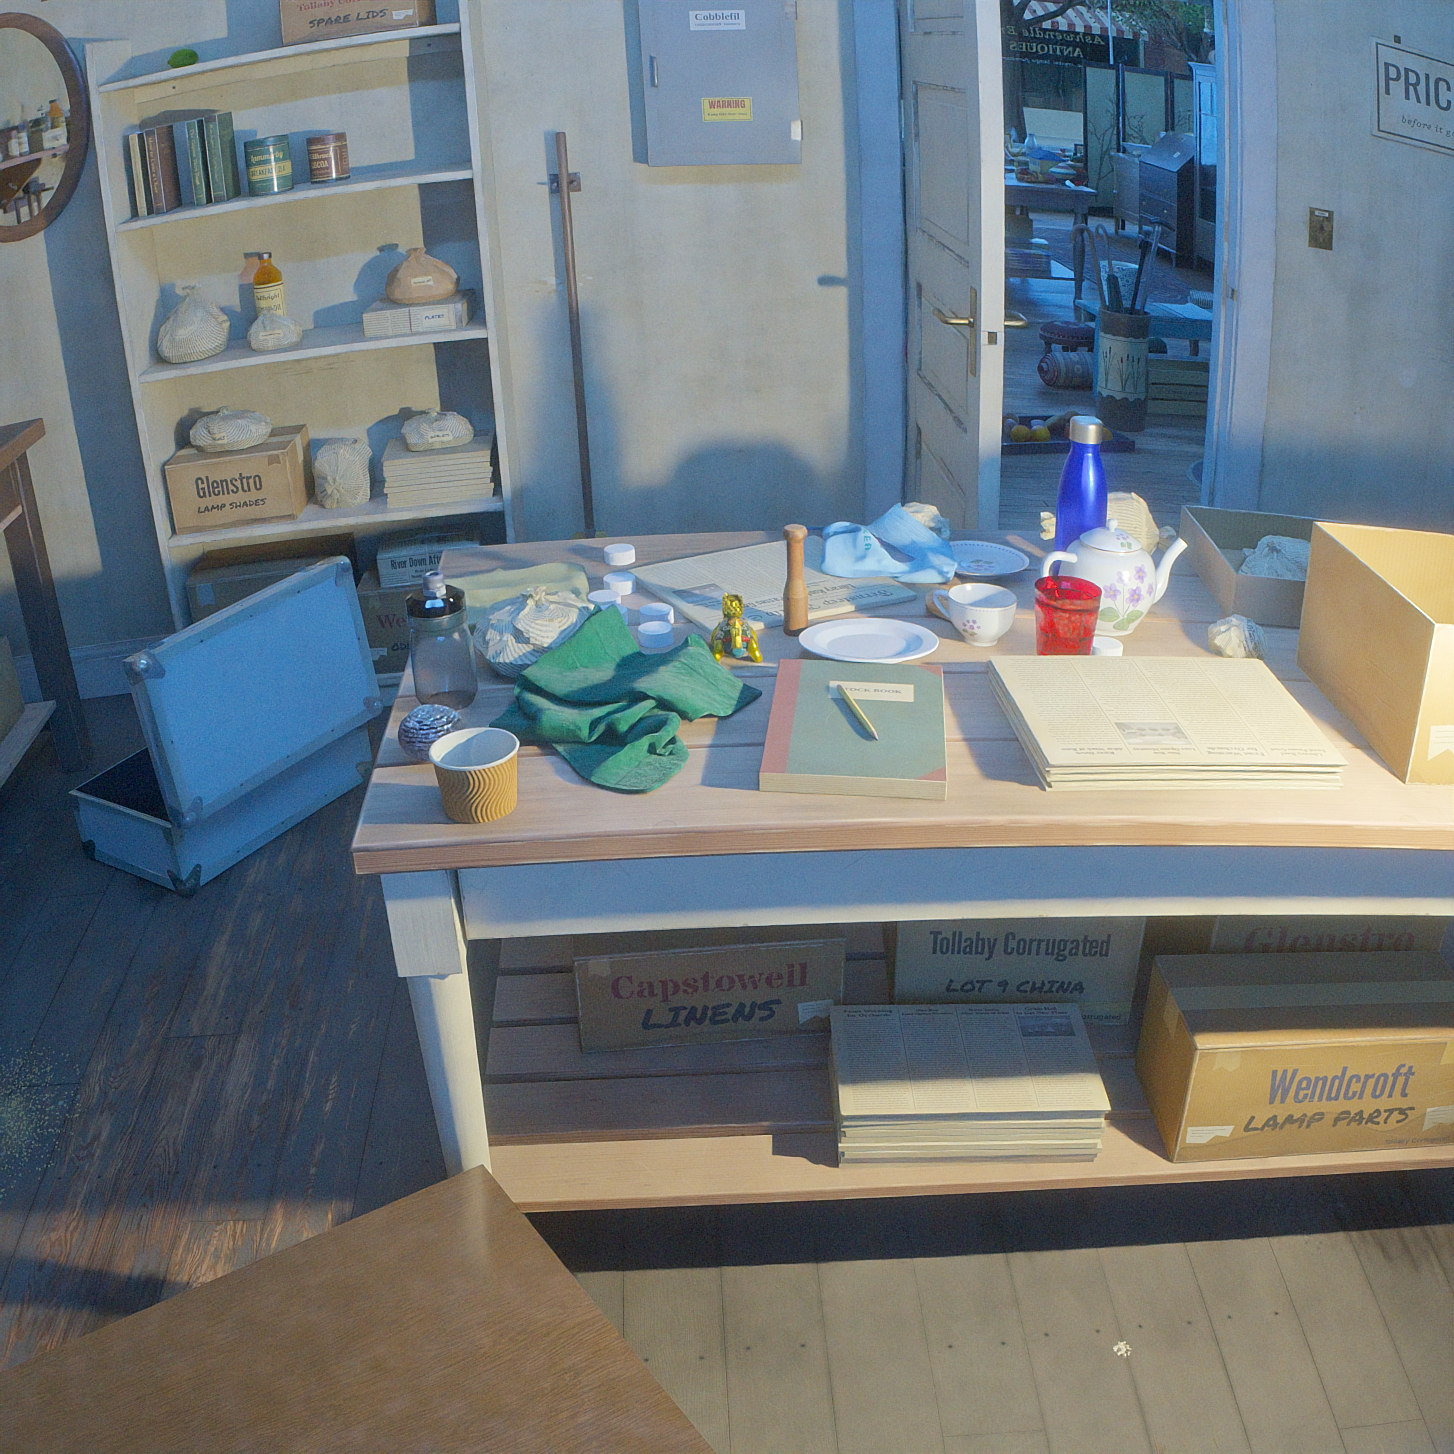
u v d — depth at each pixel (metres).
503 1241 1.579
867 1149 1.976
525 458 3.440
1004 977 2.158
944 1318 2.048
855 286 3.136
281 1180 2.334
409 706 1.742
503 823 1.514
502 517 3.542
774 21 2.618
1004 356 6.373
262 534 3.281
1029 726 1.552
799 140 2.819
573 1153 2.057
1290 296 3.054
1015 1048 2.013
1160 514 4.538
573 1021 2.294
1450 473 3.320
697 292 3.157
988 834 1.483
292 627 2.896
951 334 2.758
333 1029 2.617
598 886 1.583
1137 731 1.540
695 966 2.123
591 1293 2.123
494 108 2.841
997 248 2.362
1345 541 1.638
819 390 3.317
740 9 2.599
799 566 1.776
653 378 3.304
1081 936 2.100
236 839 3.038
